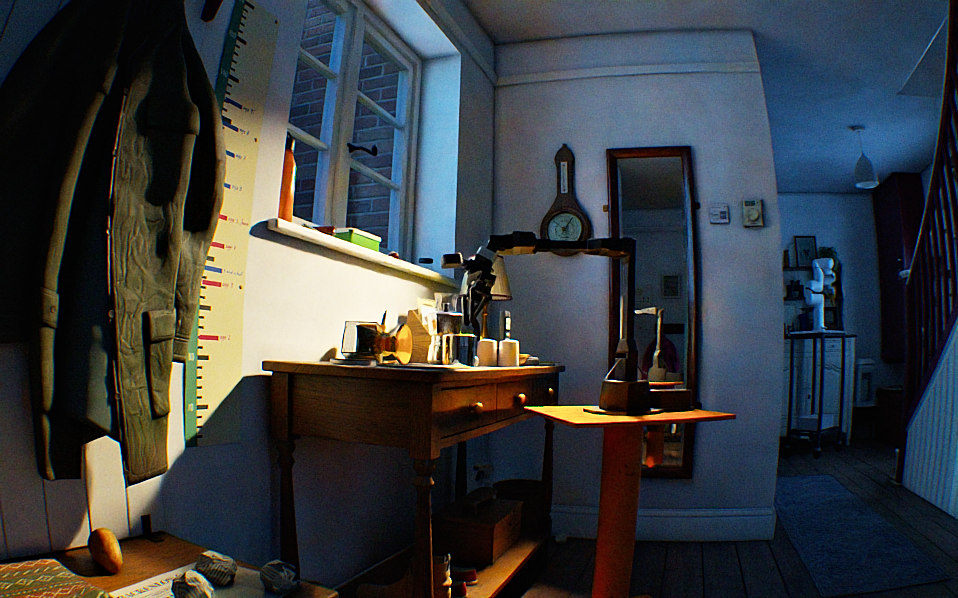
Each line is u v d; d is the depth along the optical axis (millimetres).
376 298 1786
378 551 1731
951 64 1834
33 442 689
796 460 3936
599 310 2609
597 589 1412
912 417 2590
